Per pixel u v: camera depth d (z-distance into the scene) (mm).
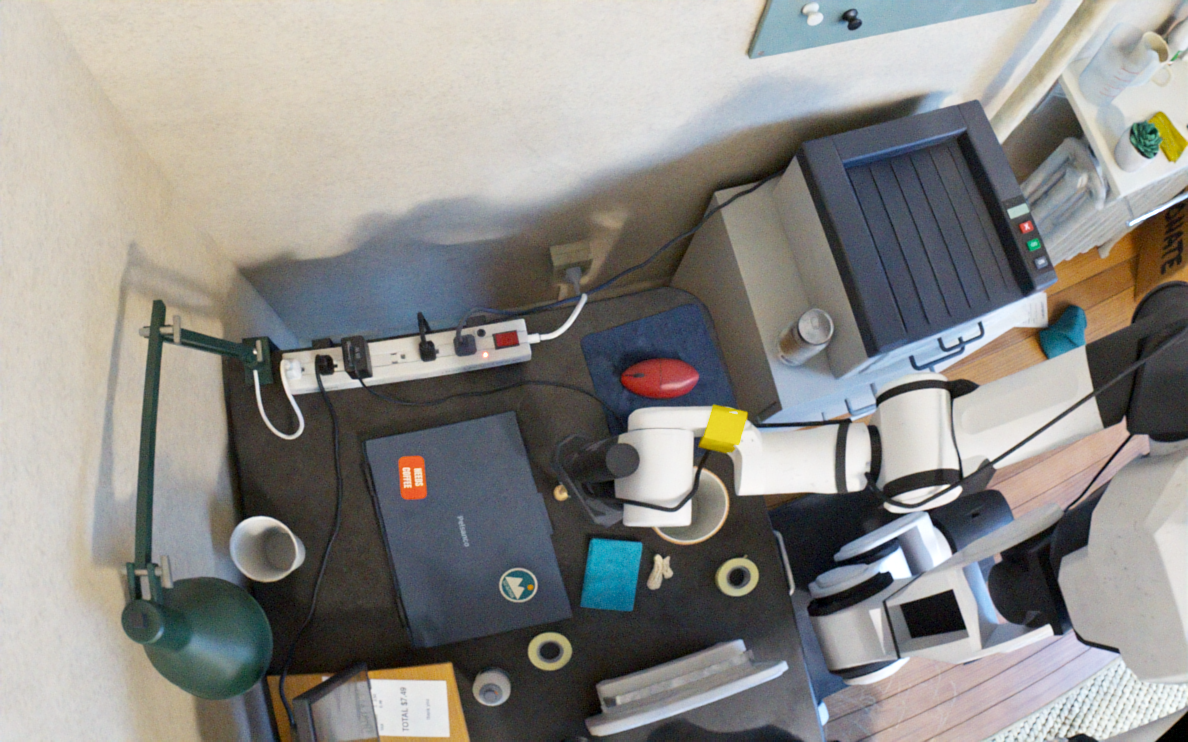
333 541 944
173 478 806
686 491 700
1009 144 1691
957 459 636
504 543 937
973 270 1134
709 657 762
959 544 1205
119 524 632
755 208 1371
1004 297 1103
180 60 872
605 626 881
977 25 1182
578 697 818
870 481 659
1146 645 433
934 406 668
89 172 801
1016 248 1118
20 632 400
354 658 846
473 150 1155
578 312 1145
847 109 1309
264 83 936
